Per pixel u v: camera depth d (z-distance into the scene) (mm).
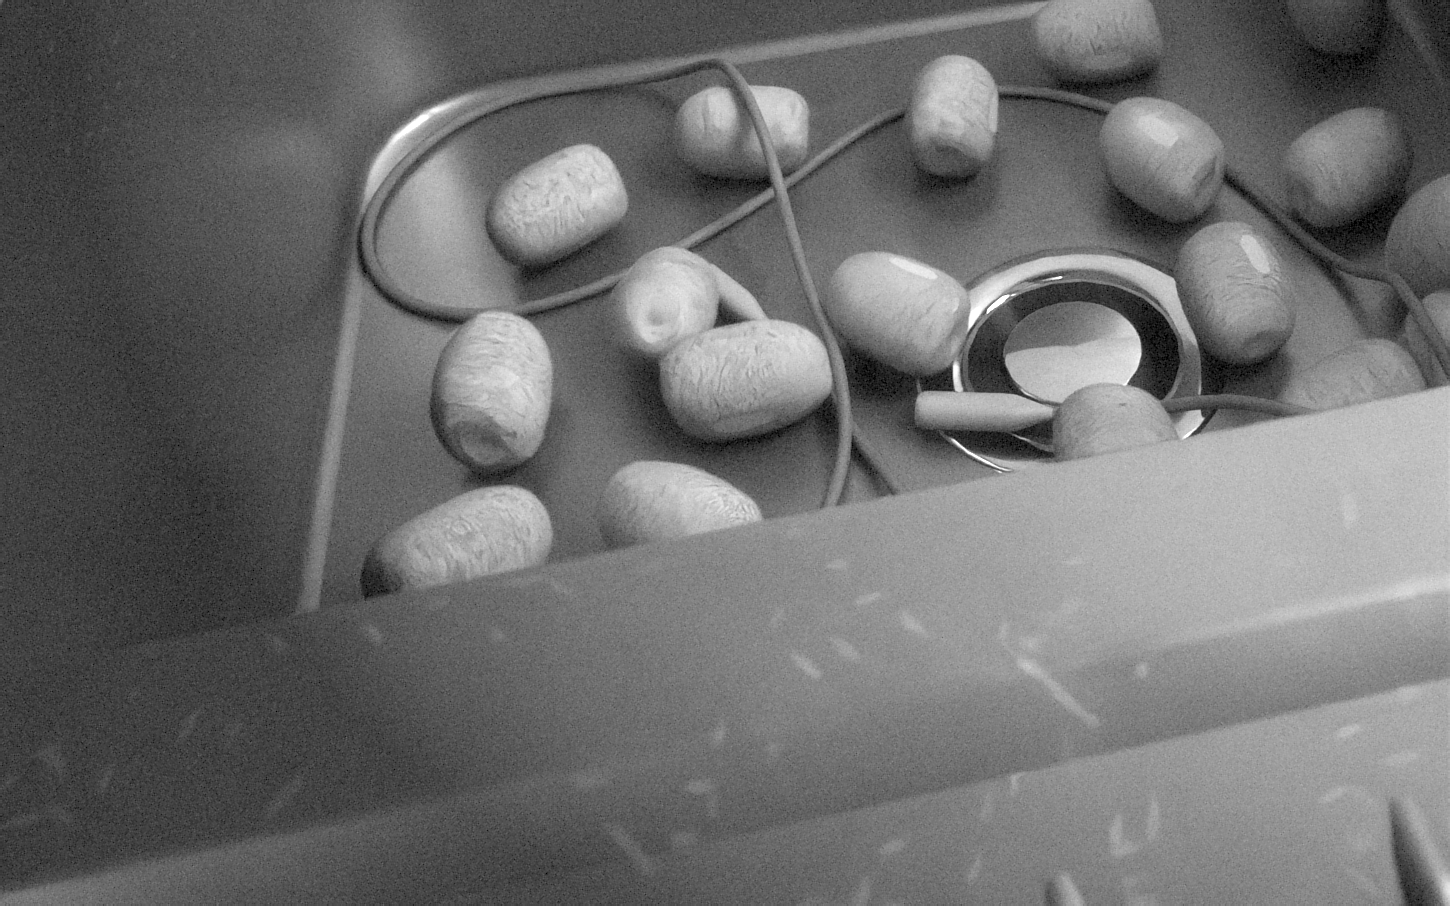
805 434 519
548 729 244
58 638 359
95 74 430
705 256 579
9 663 340
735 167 593
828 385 515
